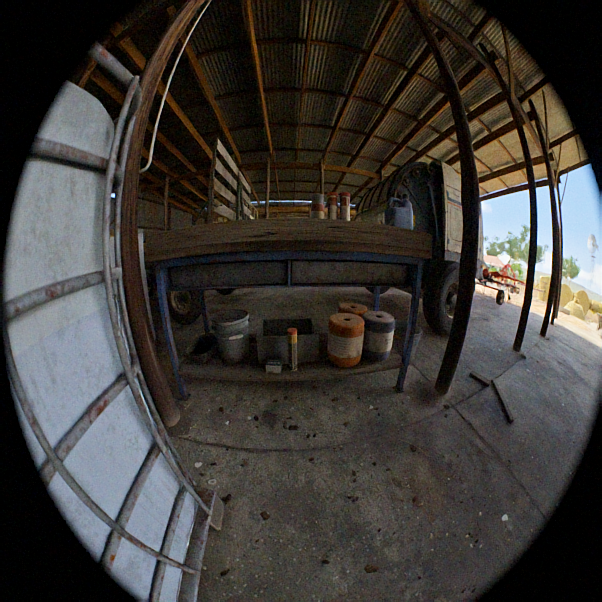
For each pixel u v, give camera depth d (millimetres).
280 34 1137
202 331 1985
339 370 1044
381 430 820
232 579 168
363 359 1147
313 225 790
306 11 755
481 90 976
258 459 674
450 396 934
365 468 626
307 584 192
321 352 1250
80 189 82
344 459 685
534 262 875
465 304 816
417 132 2798
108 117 83
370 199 2522
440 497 385
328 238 809
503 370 973
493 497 228
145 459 195
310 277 952
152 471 201
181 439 671
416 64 1229
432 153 3664
